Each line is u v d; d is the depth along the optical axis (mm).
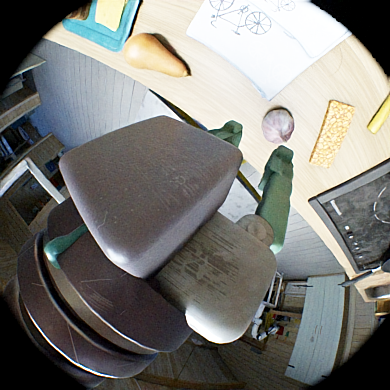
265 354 1930
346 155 178
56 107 1692
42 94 1552
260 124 226
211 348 2861
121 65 224
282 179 87
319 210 277
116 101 1199
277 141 203
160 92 253
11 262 1207
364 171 172
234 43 137
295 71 132
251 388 1396
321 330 1272
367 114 115
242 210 466
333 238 327
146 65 174
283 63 131
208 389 1319
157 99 294
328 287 1693
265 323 2432
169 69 182
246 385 1520
